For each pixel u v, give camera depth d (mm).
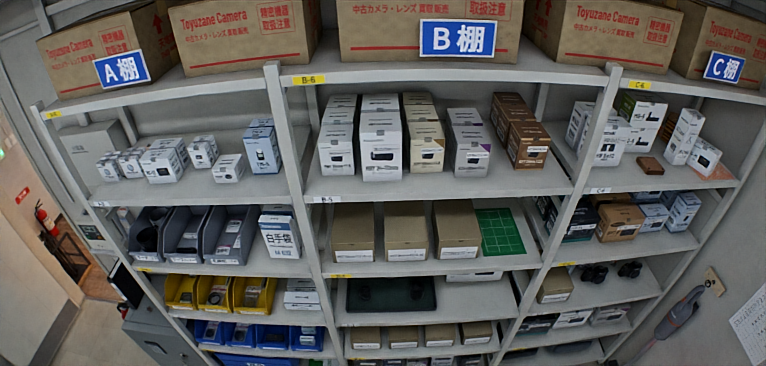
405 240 1266
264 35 818
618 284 1588
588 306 1522
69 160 984
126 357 2177
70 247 3059
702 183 1034
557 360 2039
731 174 1066
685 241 1293
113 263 2038
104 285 2700
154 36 857
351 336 1761
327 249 1388
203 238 1298
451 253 1305
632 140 1162
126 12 732
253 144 1072
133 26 758
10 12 966
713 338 1151
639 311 1759
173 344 1815
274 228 1250
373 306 1596
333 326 1556
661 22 752
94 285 2691
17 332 1754
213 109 1352
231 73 863
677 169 1102
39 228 3061
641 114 1089
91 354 2151
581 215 1292
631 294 1530
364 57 855
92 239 1697
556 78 815
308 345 1826
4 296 1688
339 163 1102
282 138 929
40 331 1979
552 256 1258
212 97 1318
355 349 1811
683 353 1336
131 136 1371
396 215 1368
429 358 2126
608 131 1036
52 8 983
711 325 1178
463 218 1341
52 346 2074
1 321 1627
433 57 846
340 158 1090
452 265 1304
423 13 777
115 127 1333
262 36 819
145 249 1306
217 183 1120
